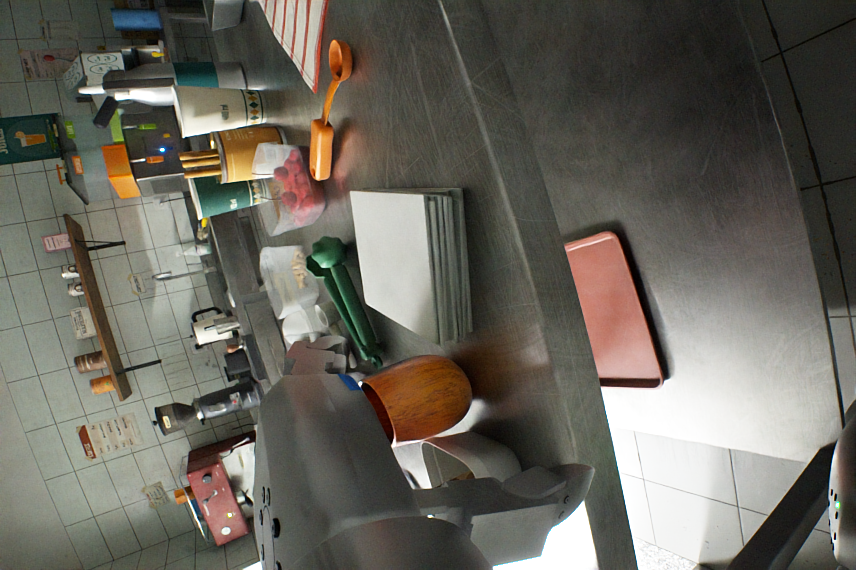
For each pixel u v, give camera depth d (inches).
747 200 24.62
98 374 80.94
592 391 10.77
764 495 37.43
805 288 23.13
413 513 4.18
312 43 16.45
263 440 5.22
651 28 25.99
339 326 24.25
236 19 24.74
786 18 26.19
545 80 34.93
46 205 78.53
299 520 3.90
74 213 80.98
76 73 70.15
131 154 73.73
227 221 74.06
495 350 12.06
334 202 19.46
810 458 25.00
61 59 71.45
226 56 31.78
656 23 25.60
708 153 25.77
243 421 93.91
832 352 22.79
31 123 77.76
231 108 23.85
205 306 92.42
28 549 71.43
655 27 25.75
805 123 27.45
